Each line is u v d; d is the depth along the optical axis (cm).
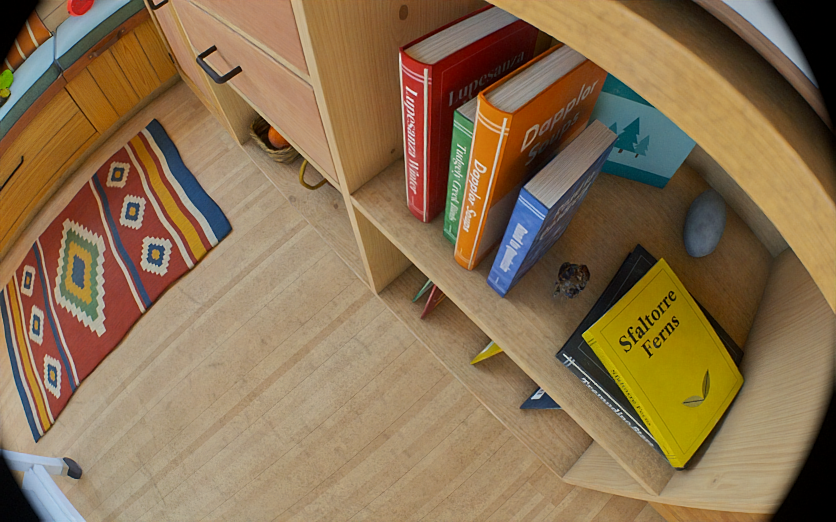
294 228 97.7
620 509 66.9
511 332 41.2
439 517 69.8
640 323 36.2
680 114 9.3
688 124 9.3
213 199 102.6
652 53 8.8
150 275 93.2
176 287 92.2
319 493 72.4
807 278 29.7
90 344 85.1
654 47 8.6
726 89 7.4
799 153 6.4
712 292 41.6
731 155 8.5
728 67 7.6
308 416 79.3
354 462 75.2
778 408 22.8
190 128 115.2
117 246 97.6
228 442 76.6
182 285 92.4
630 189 48.2
